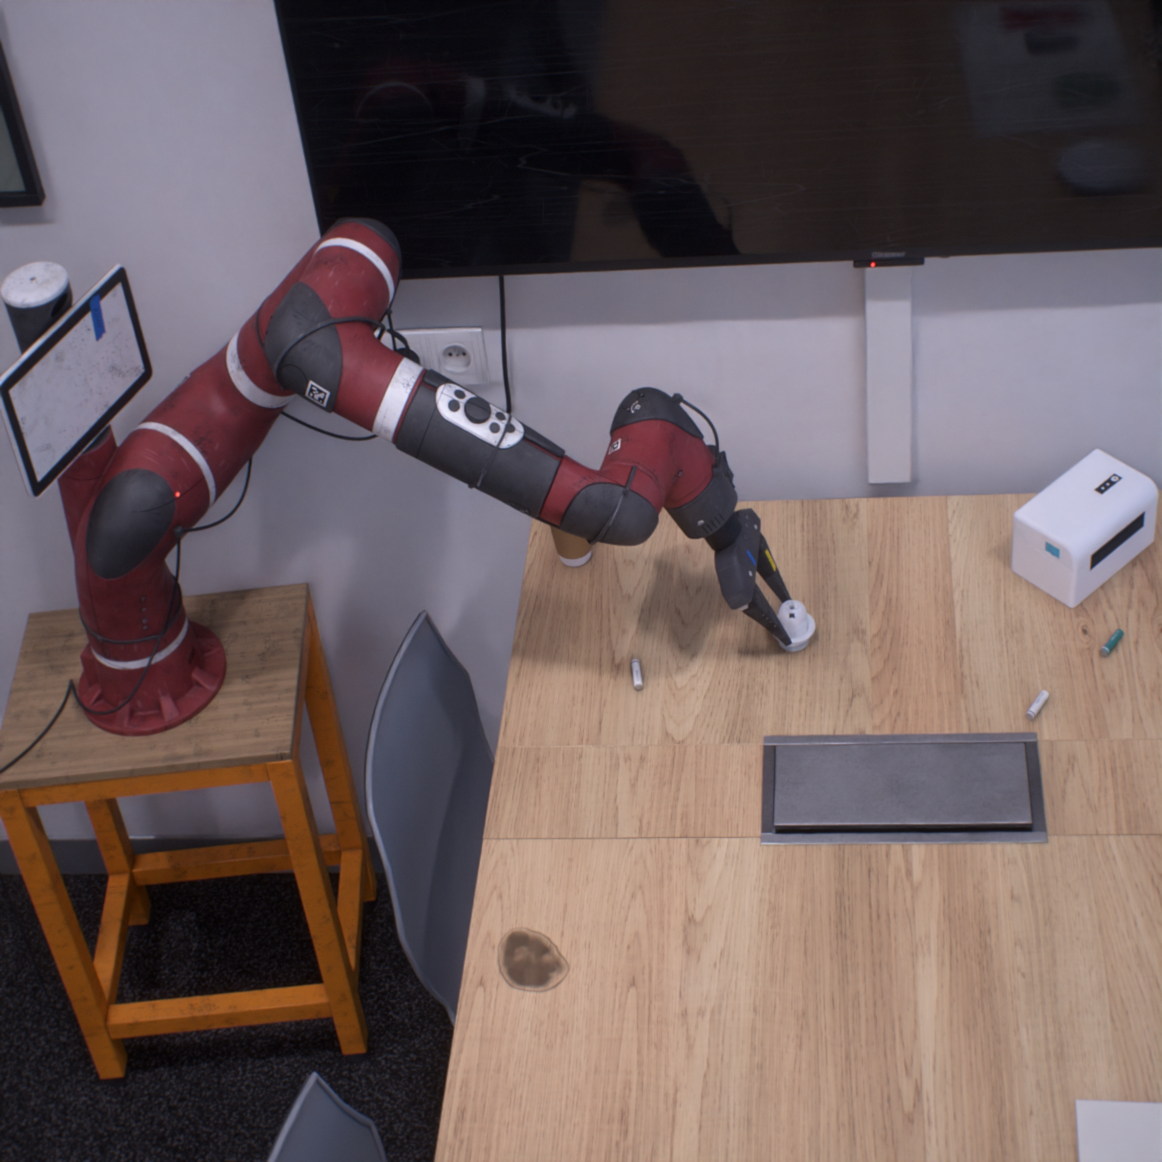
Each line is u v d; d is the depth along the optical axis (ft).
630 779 8.105
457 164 8.238
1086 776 7.872
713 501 8.069
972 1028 7.111
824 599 8.725
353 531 9.741
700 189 8.214
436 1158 6.961
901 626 8.561
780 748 8.133
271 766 9.029
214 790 10.928
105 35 8.253
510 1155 6.940
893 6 7.669
